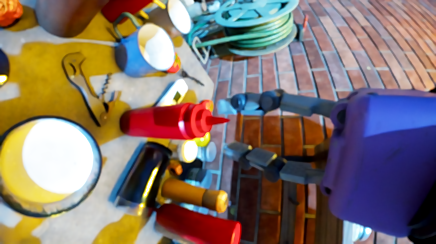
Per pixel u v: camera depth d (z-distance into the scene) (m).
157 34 0.212
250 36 0.462
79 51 0.134
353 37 0.468
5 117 0.058
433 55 0.270
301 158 0.359
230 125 0.522
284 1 0.401
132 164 0.224
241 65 0.630
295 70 0.514
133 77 0.230
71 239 0.102
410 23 0.358
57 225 0.093
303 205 0.331
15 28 0.053
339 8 0.567
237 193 0.416
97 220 0.145
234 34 0.522
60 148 0.065
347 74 0.427
